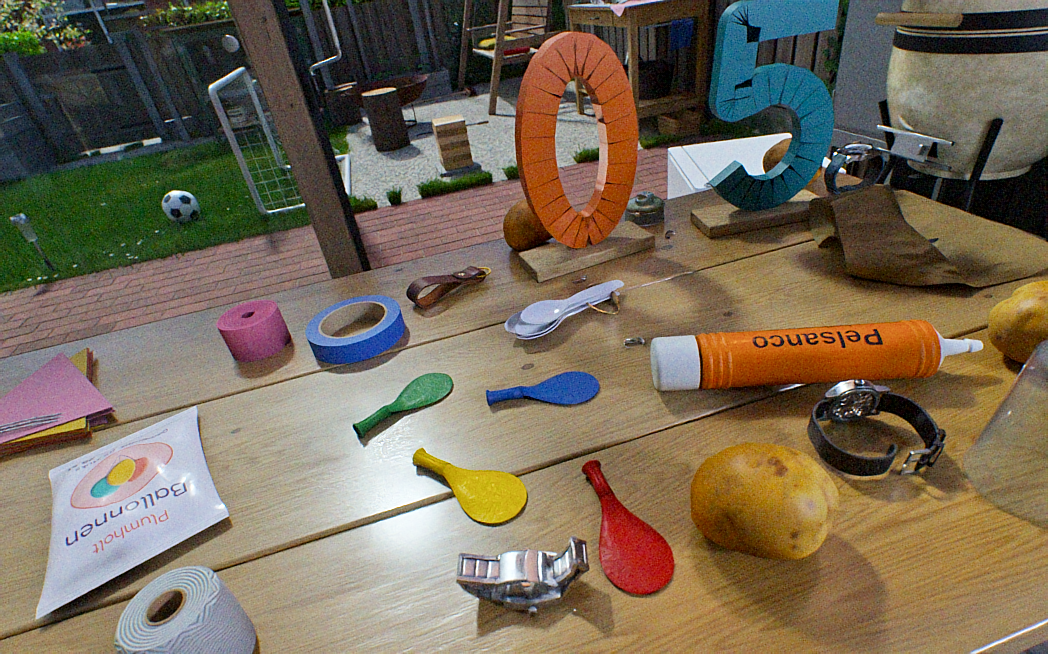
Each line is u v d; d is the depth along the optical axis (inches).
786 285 24.74
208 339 27.71
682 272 27.04
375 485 17.86
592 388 20.32
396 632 13.63
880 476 15.58
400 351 24.40
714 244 29.10
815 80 26.92
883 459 14.99
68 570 15.95
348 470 18.60
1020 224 85.80
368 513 16.92
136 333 29.34
